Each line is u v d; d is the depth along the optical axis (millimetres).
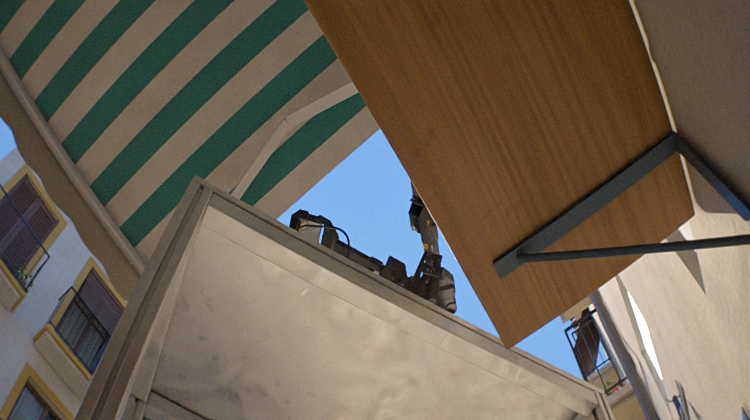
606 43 750
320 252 935
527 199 852
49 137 2305
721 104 580
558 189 845
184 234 769
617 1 724
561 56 760
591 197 842
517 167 830
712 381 1241
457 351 981
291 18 2421
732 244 595
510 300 927
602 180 839
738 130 559
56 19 2189
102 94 2346
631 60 759
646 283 1789
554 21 740
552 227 863
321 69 2517
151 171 2508
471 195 848
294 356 1030
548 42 752
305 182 2666
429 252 1245
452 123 802
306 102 2548
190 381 1059
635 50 753
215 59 2408
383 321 999
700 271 1076
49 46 2221
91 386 499
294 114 2445
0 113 2065
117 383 522
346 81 2556
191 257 944
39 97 2285
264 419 1099
